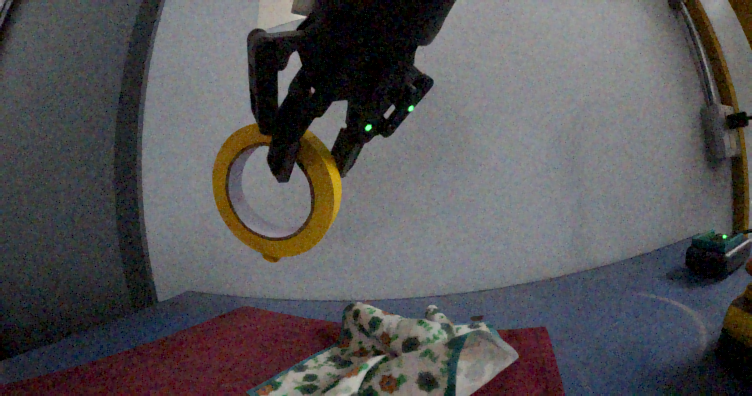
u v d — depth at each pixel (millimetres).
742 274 86
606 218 309
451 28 348
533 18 326
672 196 281
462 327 230
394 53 164
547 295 258
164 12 449
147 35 435
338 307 325
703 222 259
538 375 134
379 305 321
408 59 173
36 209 236
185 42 428
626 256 300
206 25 420
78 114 336
